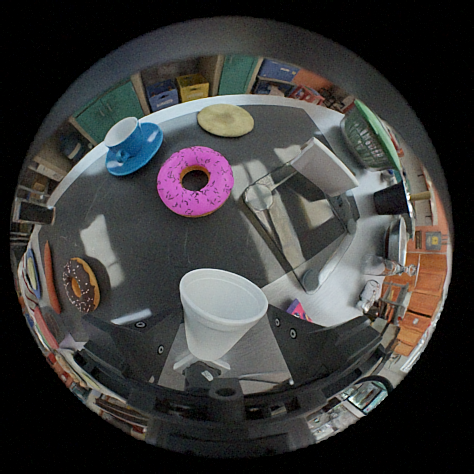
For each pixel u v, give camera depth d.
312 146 0.141
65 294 0.129
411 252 1.044
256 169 0.210
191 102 0.190
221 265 0.198
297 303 0.208
